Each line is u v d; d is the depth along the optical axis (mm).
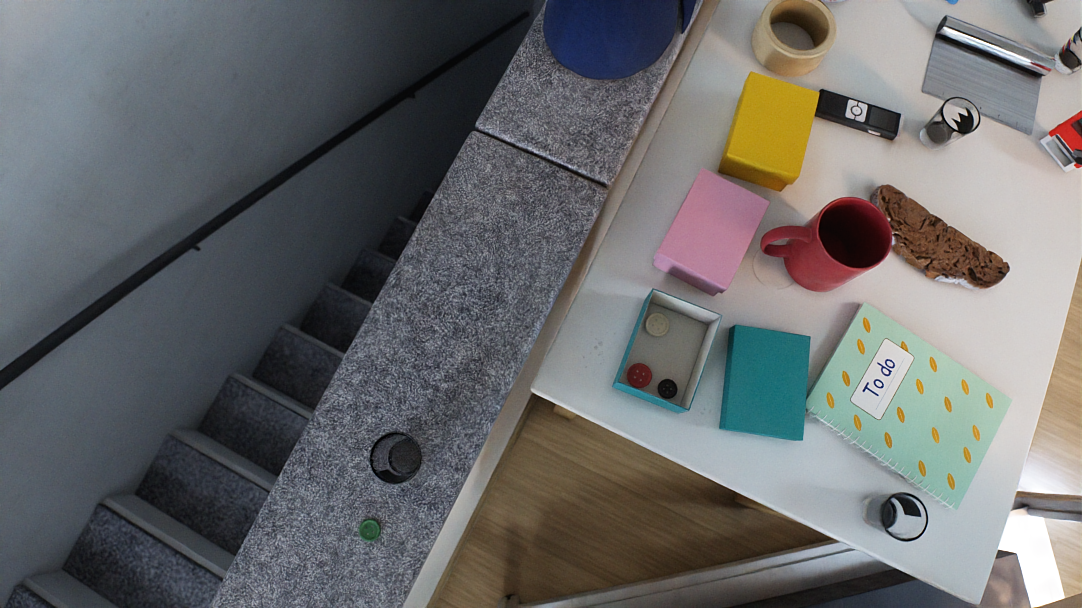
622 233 759
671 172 776
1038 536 1204
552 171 716
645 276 746
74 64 1231
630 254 753
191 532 2066
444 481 641
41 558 1785
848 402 695
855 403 694
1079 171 763
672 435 703
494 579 1360
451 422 654
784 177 725
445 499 636
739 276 743
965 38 792
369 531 628
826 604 1099
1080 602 662
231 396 2371
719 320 679
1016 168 766
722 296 738
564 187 711
